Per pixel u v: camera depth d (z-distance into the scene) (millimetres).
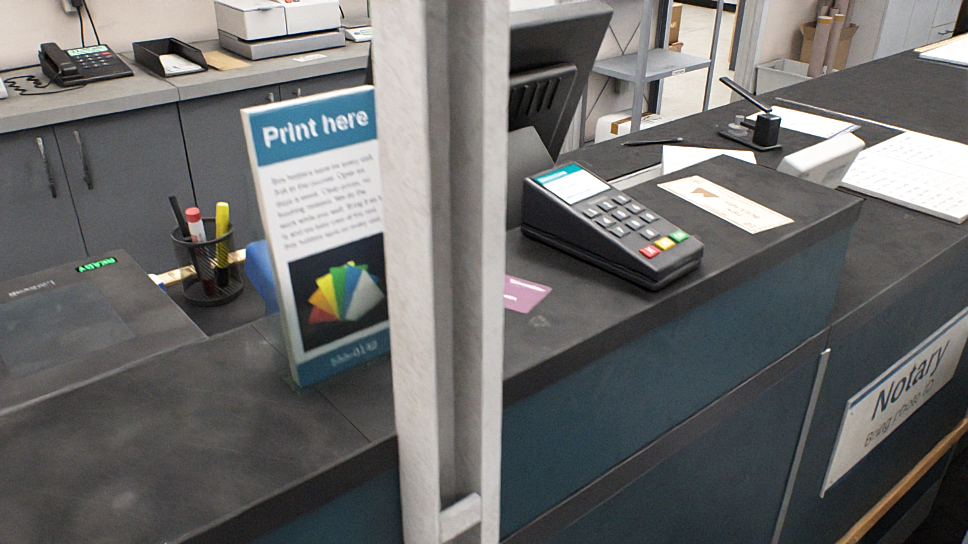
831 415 1161
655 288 718
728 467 975
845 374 1130
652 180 972
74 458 523
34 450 529
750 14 4844
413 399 511
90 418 560
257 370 613
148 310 724
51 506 484
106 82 2217
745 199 919
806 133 1719
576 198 783
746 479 1032
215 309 1046
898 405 1362
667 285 737
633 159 1566
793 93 2006
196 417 561
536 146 971
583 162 1549
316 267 567
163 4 2576
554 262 777
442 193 474
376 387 594
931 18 5378
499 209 465
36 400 577
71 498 490
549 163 970
